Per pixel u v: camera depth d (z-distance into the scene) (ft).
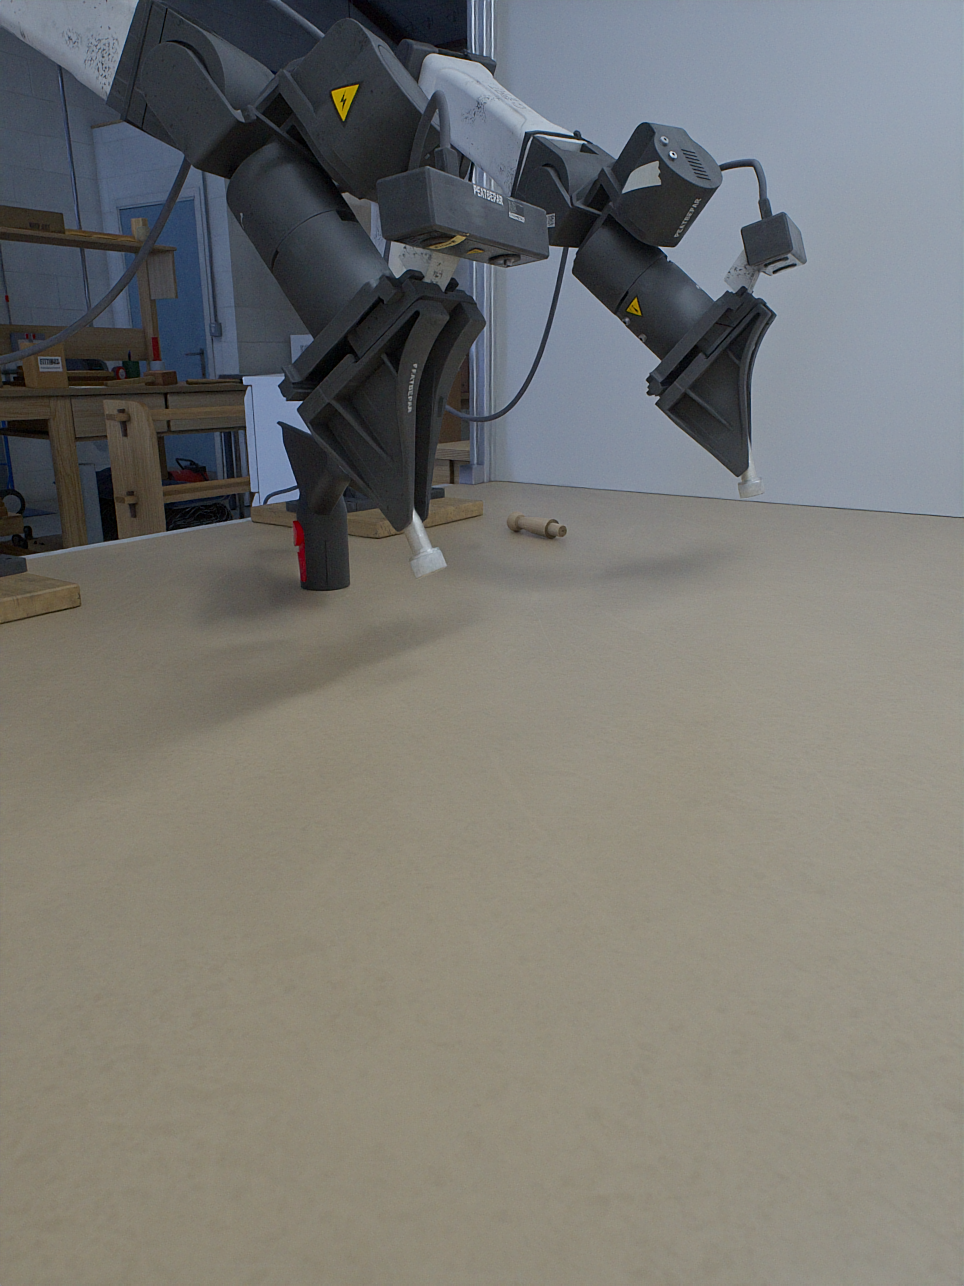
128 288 23.690
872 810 1.342
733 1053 0.878
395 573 2.811
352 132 1.640
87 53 1.732
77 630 2.232
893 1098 0.828
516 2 4.266
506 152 2.616
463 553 3.094
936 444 3.711
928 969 0.998
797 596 2.528
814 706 1.737
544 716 1.691
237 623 2.287
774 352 3.973
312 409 1.745
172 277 15.870
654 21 3.953
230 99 1.689
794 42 3.682
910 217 3.591
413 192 1.449
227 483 10.488
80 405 12.975
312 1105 0.819
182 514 14.520
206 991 0.965
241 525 3.614
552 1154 0.768
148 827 1.299
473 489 4.583
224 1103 0.822
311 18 27.611
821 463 3.967
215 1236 0.701
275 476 6.824
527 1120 0.802
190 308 22.483
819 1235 0.701
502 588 2.626
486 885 1.152
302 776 1.453
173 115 1.686
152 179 22.248
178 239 22.192
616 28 4.045
